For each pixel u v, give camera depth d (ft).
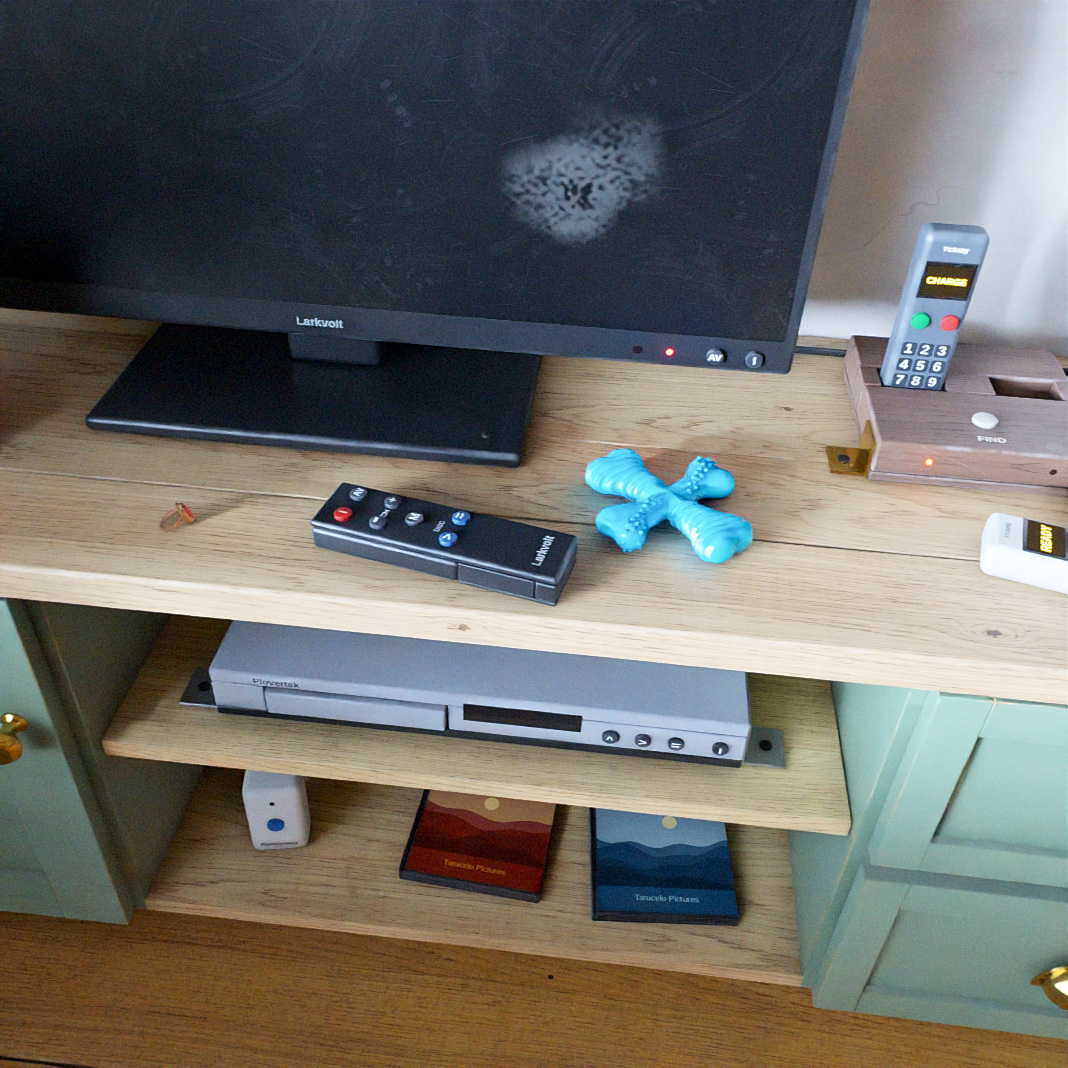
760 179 2.371
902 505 2.574
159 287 2.705
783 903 3.271
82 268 2.695
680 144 2.342
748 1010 3.336
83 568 2.290
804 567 2.377
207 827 3.412
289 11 2.257
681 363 2.683
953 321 2.650
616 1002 3.340
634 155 2.367
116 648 2.844
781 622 2.234
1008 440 2.597
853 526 2.502
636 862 3.311
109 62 2.366
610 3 2.181
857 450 2.737
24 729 2.626
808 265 2.487
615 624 2.212
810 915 3.054
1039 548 2.318
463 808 3.445
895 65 2.751
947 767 2.368
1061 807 2.450
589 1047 3.228
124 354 3.003
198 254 2.635
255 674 2.743
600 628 2.213
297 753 2.783
